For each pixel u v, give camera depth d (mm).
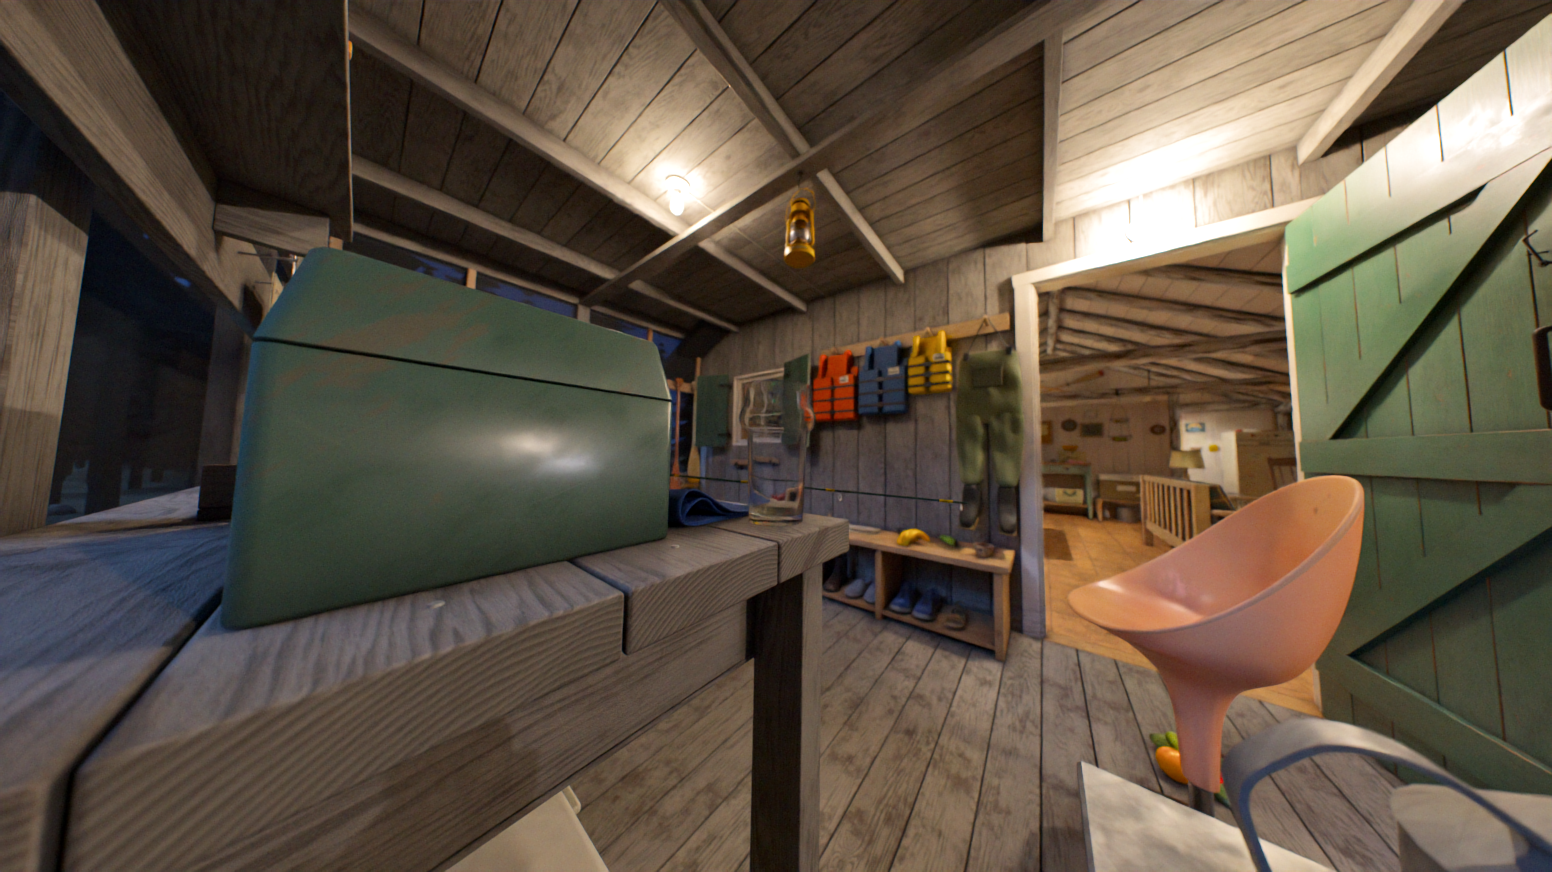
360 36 995
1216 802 945
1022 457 1869
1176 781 1005
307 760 105
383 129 1376
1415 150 945
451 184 1658
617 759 1045
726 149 1440
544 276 2528
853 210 1744
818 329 2788
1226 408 6185
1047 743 1131
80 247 321
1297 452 1395
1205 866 146
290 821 152
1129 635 754
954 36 1038
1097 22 999
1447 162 862
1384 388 1033
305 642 133
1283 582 608
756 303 2924
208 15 272
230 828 95
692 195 1699
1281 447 5471
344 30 280
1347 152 1303
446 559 187
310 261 161
